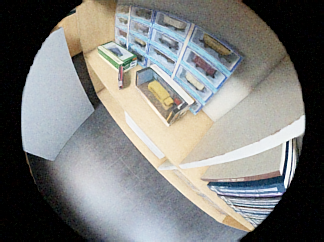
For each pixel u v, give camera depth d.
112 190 0.645
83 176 0.627
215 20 0.190
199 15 0.208
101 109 0.887
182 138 0.384
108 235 0.438
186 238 0.534
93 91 0.942
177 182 0.686
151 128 0.377
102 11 0.324
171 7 0.235
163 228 0.571
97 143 0.765
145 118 0.388
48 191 0.427
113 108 0.818
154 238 0.509
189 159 0.295
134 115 0.384
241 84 0.264
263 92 0.159
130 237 0.478
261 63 0.177
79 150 0.702
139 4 0.284
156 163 0.718
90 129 0.795
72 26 0.646
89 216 0.483
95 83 0.759
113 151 0.772
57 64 0.316
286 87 0.078
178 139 0.380
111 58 0.410
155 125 0.385
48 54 0.228
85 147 0.726
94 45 0.496
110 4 0.311
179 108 0.323
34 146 0.339
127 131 0.769
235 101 0.314
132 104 0.400
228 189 0.228
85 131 0.777
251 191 0.156
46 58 0.230
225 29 0.192
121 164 0.746
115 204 0.600
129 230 0.514
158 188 0.723
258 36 0.135
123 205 0.611
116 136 0.824
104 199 0.596
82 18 0.277
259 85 0.209
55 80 0.360
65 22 0.513
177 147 0.367
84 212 0.486
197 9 0.194
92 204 0.546
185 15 0.234
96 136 0.785
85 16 0.279
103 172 0.687
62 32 0.219
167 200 0.692
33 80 0.216
